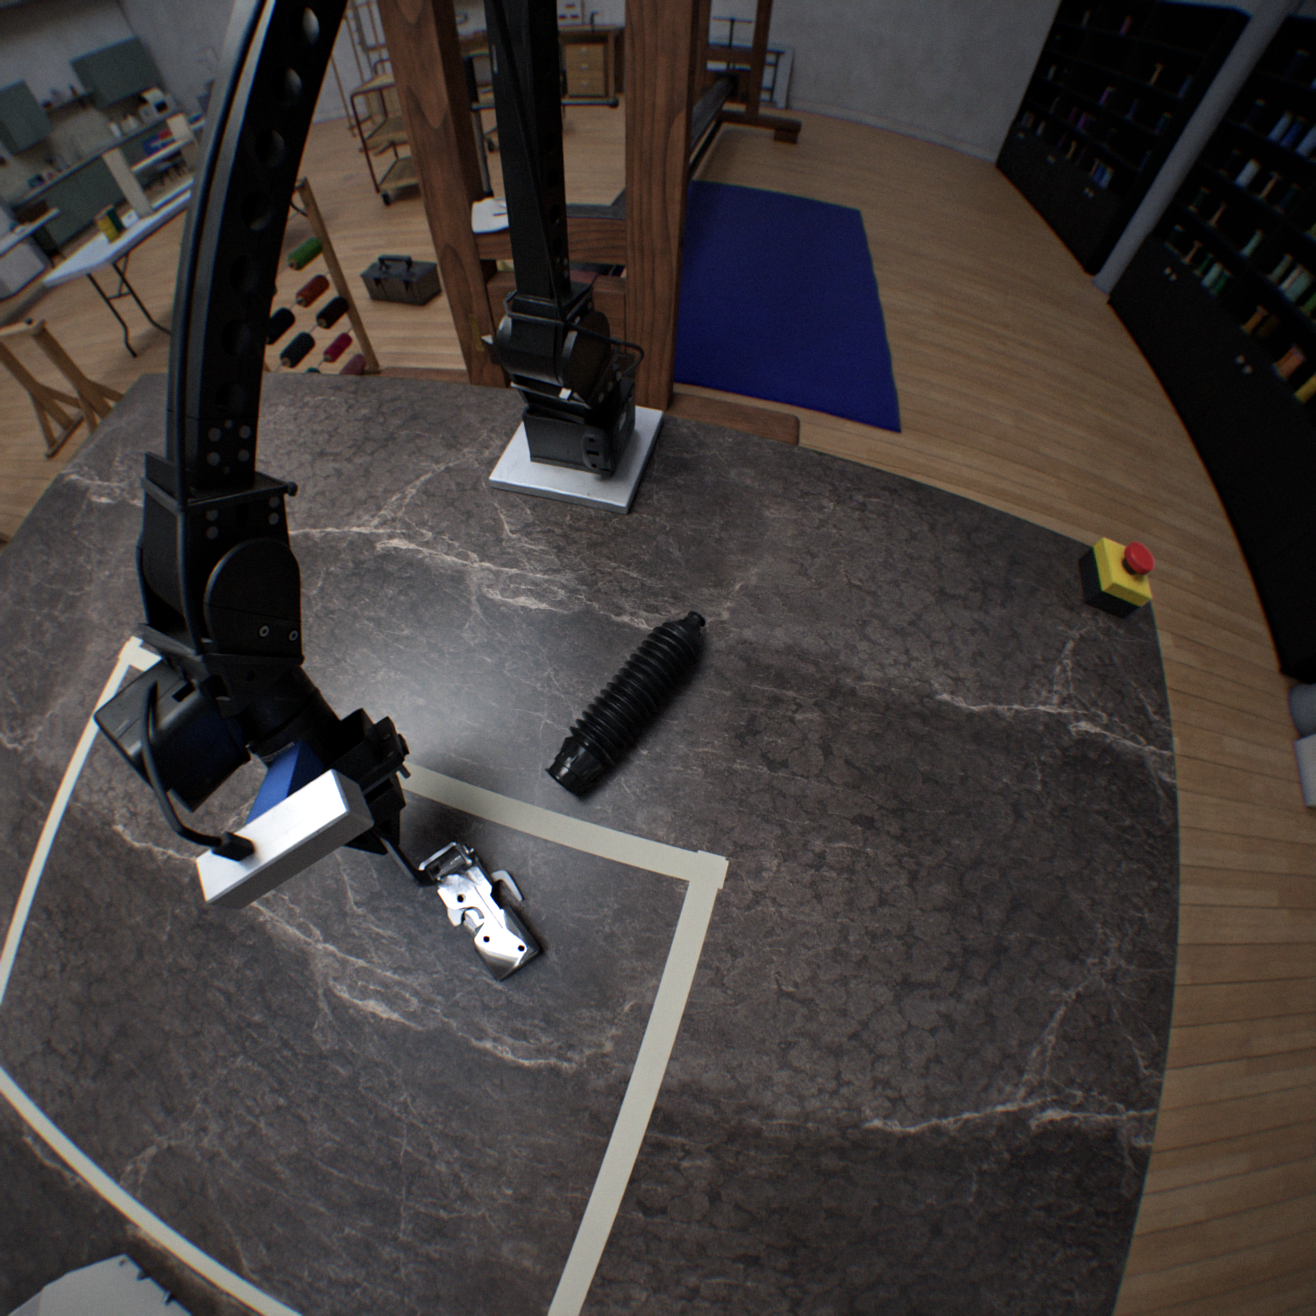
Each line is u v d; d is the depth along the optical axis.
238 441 0.194
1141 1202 0.726
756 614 0.501
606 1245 0.275
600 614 0.500
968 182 3.618
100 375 2.263
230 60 0.106
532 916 0.390
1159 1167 0.761
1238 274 1.684
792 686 0.470
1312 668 1.301
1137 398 2.128
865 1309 0.238
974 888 0.391
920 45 3.344
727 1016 0.357
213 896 0.188
